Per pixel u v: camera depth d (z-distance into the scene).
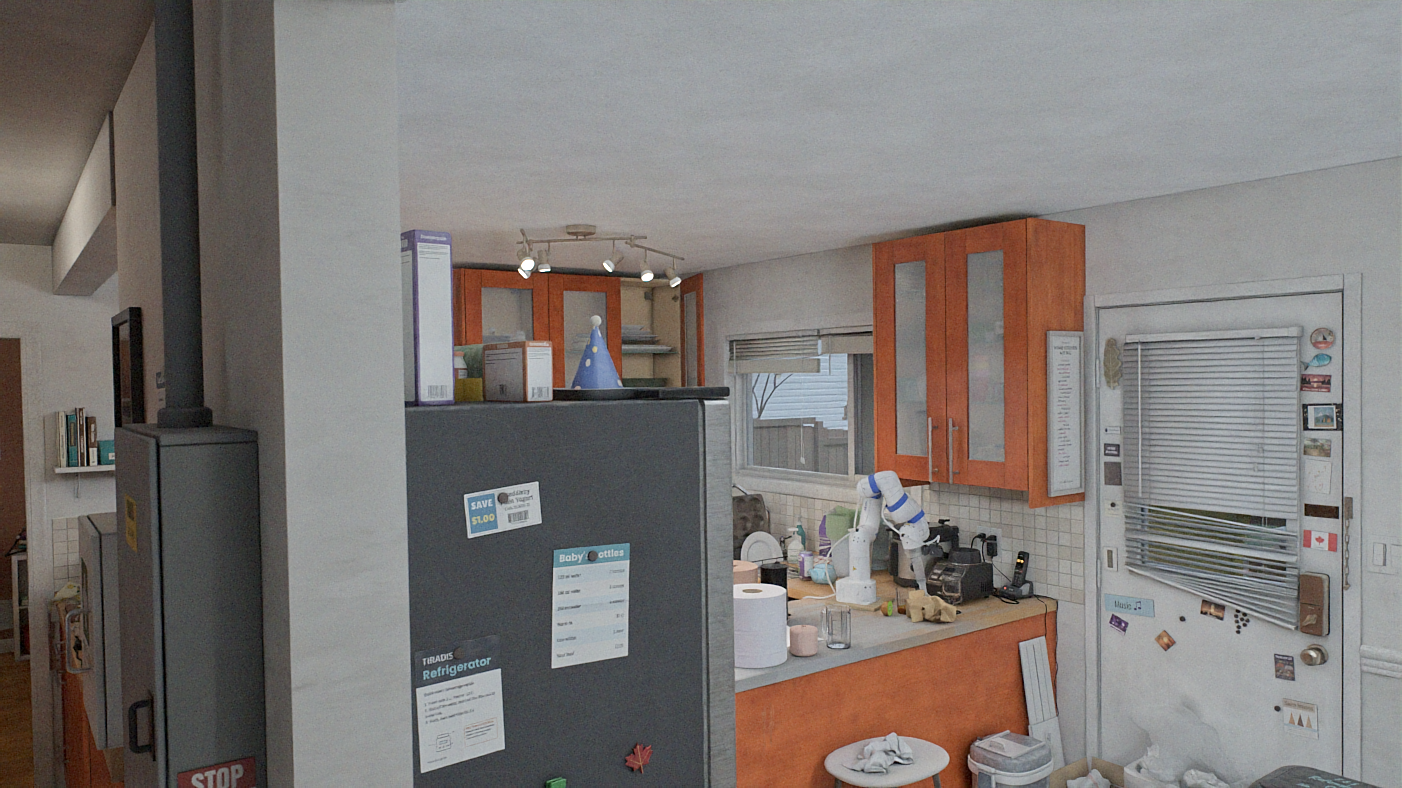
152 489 1.005
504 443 1.588
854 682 3.151
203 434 1.029
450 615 1.536
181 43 1.155
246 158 1.073
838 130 2.426
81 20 1.619
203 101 1.272
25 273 4.155
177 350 1.157
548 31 1.704
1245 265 3.197
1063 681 3.786
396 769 1.034
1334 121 2.413
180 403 1.159
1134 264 3.506
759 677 2.902
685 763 1.809
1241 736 3.247
